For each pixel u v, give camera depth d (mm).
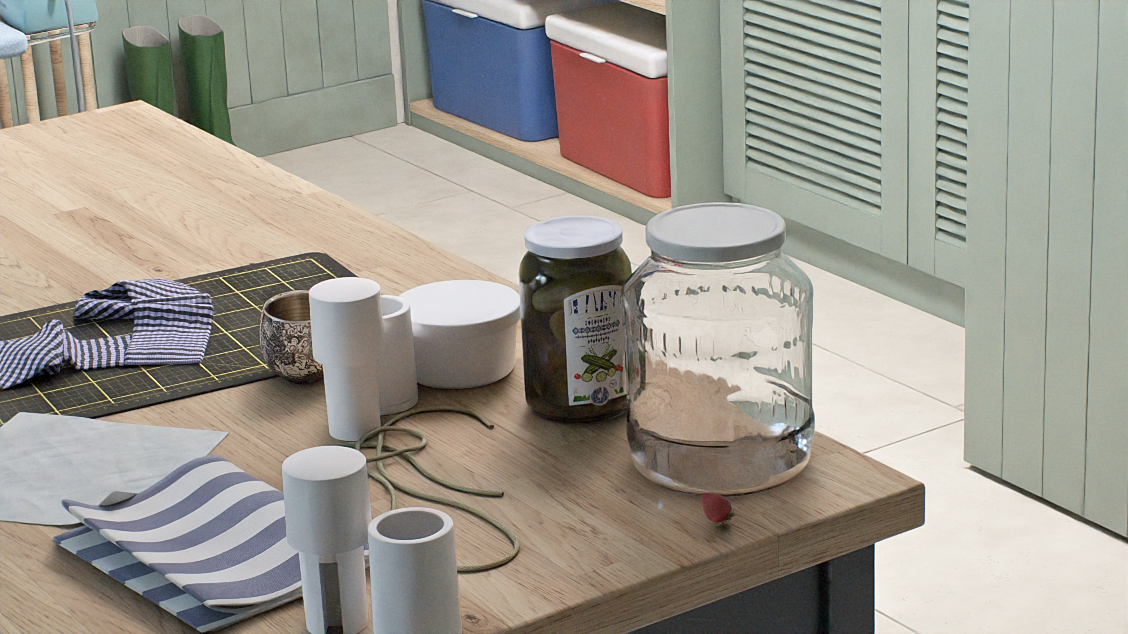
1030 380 4144
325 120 6203
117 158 3082
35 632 1963
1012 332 4153
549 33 5737
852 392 4660
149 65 5719
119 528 2073
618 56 5502
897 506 2130
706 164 5440
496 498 2150
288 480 1891
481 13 5946
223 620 1958
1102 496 4066
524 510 2126
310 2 6101
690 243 2083
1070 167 3951
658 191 5524
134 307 2565
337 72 6195
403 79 6286
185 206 2902
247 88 6070
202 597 1949
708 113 5406
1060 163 3968
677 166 5399
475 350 2354
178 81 5965
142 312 2524
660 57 5408
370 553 1893
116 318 2566
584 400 2272
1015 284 4120
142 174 3019
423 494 2155
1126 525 4036
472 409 2327
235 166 3032
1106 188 3897
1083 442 4073
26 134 3191
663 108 5451
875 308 5042
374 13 6207
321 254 2725
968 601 3895
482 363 2362
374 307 2235
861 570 2171
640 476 2178
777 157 5265
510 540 2075
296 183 2962
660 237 2095
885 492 2128
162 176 3009
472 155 6073
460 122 6118
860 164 5041
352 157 6100
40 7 3810
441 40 6119
